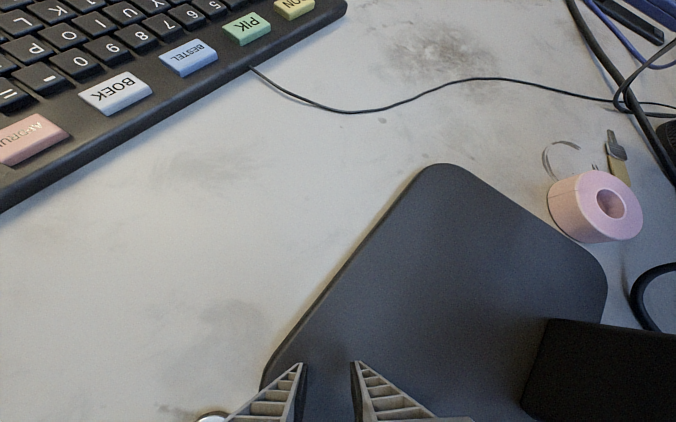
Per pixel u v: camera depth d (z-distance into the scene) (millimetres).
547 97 281
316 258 166
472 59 268
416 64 245
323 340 141
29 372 118
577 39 336
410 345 152
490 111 251
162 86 161
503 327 171
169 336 135
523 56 293
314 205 176
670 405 109
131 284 137
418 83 238
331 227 175
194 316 140
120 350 128
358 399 98
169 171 160
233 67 179
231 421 78
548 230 207
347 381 138
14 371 117
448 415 146
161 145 163
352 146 199
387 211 180
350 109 209
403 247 170
